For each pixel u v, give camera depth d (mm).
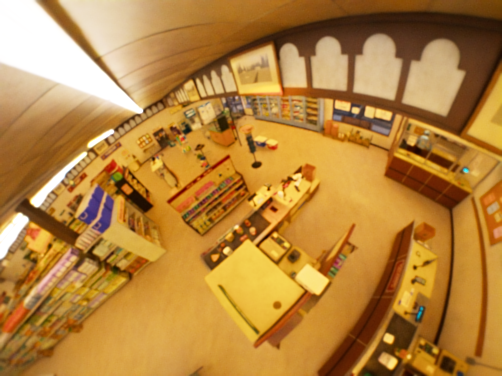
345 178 3767
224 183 3617
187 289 2623
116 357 1163
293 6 475
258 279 1525
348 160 4240
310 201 3592
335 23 647
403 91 640
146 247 2954
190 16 396
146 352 1430
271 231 2536
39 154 516
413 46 365
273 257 2038
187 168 6519
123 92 1044
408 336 569
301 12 563
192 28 541
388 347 610
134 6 175
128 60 527
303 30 884
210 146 7551
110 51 326
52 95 240
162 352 1485
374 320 1043
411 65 469
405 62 487
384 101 834
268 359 1347
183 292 2575
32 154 399
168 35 502
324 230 2928
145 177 7410
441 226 1640
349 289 1877
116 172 3617
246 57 1610
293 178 2627
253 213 2808
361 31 569
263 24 776
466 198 1197
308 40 947
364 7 357
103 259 2397
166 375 1097
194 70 2459
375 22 442
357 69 848
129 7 167
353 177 3699
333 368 823
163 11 275
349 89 1037
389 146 3827
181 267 3072
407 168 2530
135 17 227
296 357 1279
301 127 6499
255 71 1712
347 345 1054
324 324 1585
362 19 483
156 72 1186
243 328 1112
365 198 3104
